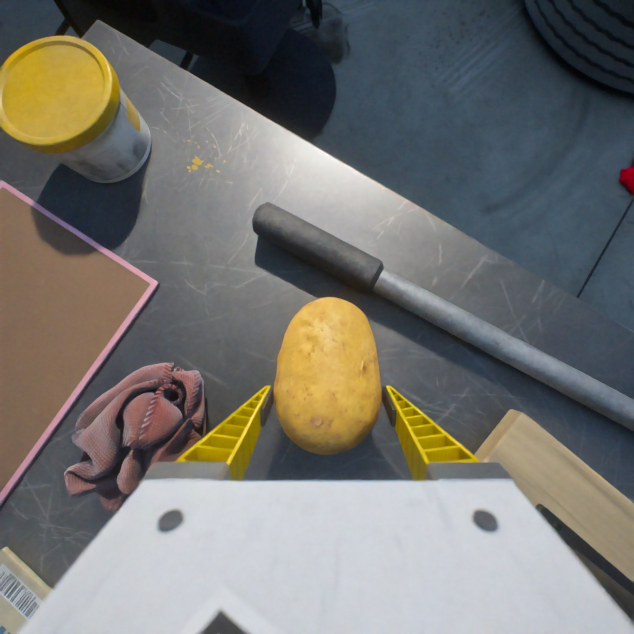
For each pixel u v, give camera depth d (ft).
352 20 4.079
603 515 0.688
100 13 2.172
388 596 0.209
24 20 4.237
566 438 0.768
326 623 0.193
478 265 0.835
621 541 0.680
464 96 3.877
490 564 0.231
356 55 4.005
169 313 0.843
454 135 3.807
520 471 0.706
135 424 0.631
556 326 0.806
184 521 0.268
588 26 3.408
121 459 0.700
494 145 3.773
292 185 0.884
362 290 0.790
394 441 0.779
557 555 0.238
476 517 0.266
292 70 3.969
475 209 3.667
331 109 3.875
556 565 0.230
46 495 0.786
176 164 0.904
